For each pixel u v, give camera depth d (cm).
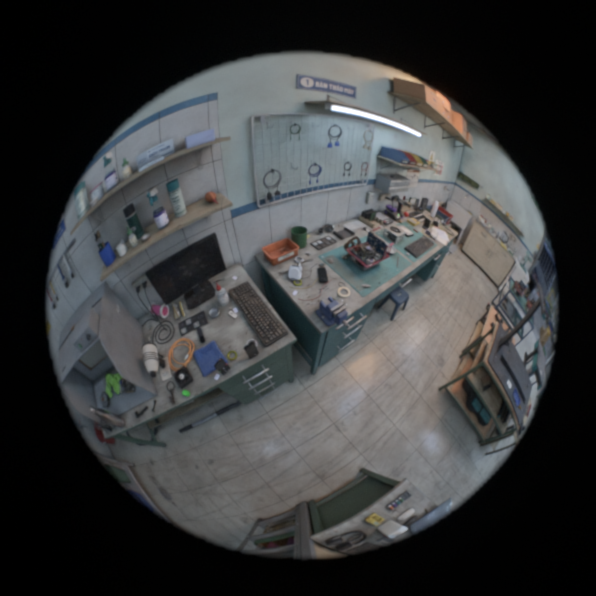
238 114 58.7
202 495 92.9
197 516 69.8
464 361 162.3
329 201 143.8
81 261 49.8
